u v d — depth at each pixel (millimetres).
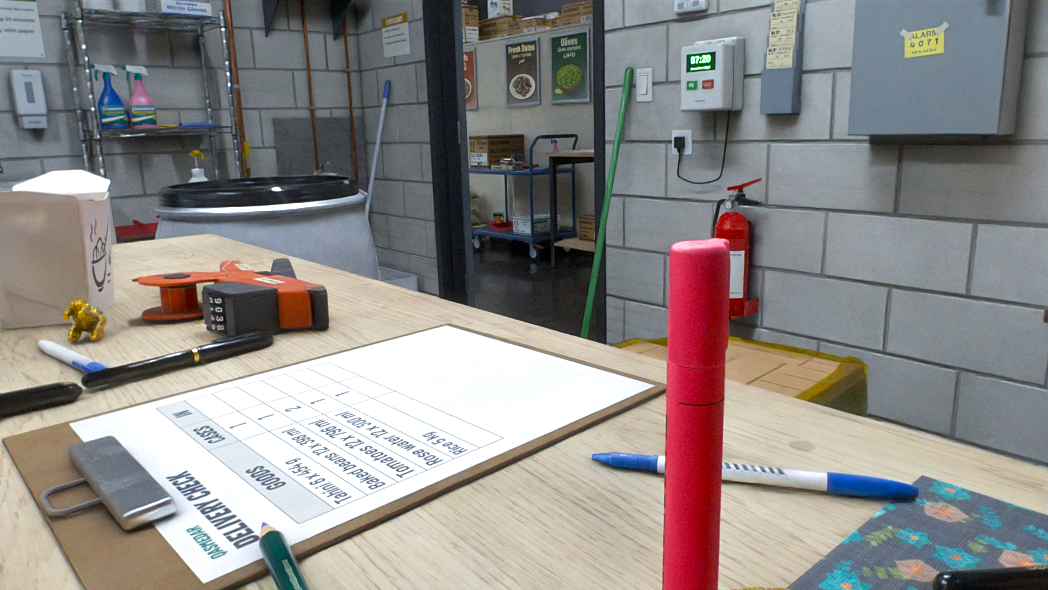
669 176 2522
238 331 581
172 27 3385
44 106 3024
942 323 1914
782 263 2246
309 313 608
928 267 1917
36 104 3003
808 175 2132
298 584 247
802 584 256
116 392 477
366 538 297
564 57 5846
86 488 339
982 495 312
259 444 382
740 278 2263
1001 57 1601
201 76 3502
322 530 297
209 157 3584
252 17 3618
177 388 481
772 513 307
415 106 3668
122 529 302
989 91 1630
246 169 3632
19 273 635
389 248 4128
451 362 508
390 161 3947
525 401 432
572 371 482
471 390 452
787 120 2153
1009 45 1598
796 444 372
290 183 1709
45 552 292
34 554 291
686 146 2446
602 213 2588
